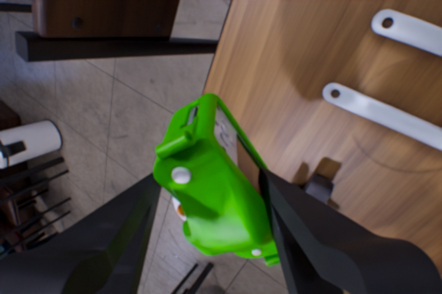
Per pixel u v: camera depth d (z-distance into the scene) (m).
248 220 0.099
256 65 0.254
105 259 0.066
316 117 0.242
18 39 0.209
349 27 0.202
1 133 1.684
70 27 0.226
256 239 0.100
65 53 0.235
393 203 0.233
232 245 0.104
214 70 0.280
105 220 0.079
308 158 0.261
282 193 0.095
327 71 0.222
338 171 0.249
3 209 1.974
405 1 0.178
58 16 0.211
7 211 1.929
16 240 2.123
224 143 0.110
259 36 0.242
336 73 0.219
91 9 0.233
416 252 0.056
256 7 0.233
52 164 2.006
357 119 0.224
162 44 0.338
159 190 0.118
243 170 0.117
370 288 0.050
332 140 0.242
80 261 0.055
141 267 0.095
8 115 2.196
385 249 0.057
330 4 0.203
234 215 0.100
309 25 0.217
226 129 0.118
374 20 0.187
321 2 0.206
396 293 0.050
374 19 0.187
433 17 0.173
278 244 0.101
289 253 0.093
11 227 2.100
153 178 0.108
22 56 0.215
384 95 0.207
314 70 0.228
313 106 0.240
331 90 0.220
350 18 0.200
